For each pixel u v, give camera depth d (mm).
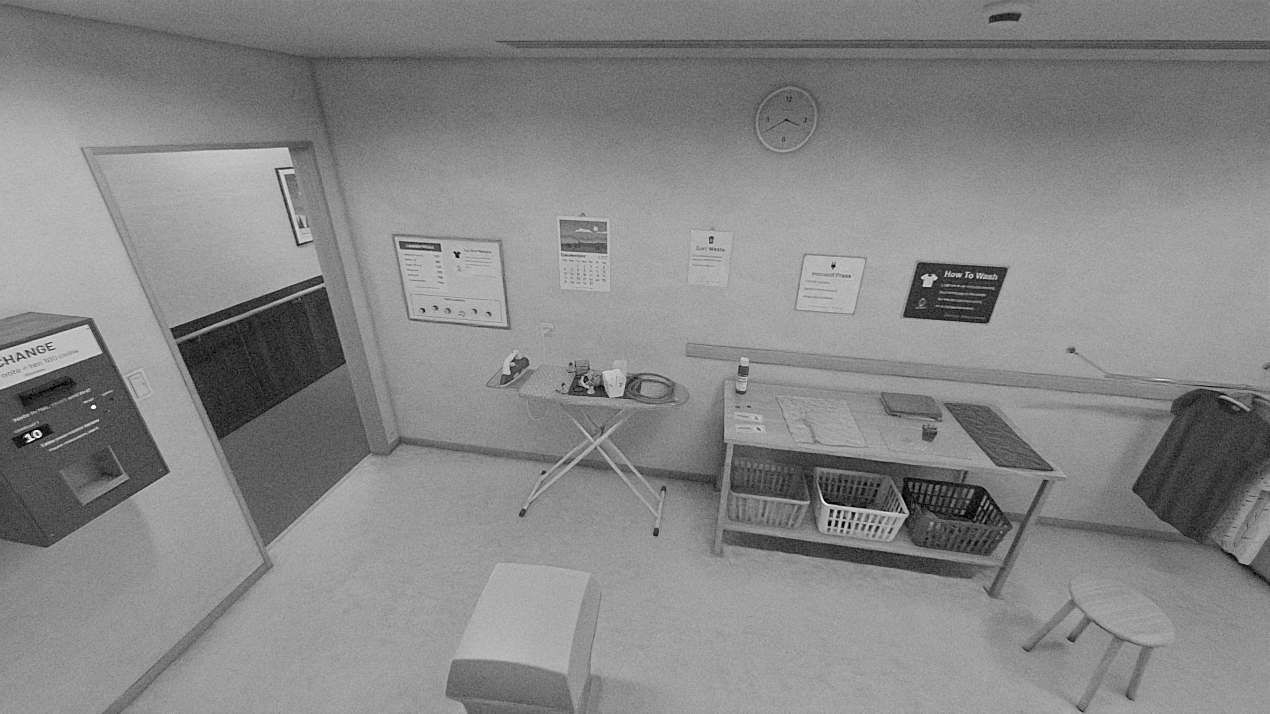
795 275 2503
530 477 3170
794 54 2001
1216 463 2159
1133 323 2328
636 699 1949
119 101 1696
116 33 1670
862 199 2298
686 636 2197
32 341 1357
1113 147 2048
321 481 3089
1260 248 2112
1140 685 2038
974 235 2282
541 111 2371
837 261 2432
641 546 2666
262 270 3681
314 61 2451
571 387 2557
